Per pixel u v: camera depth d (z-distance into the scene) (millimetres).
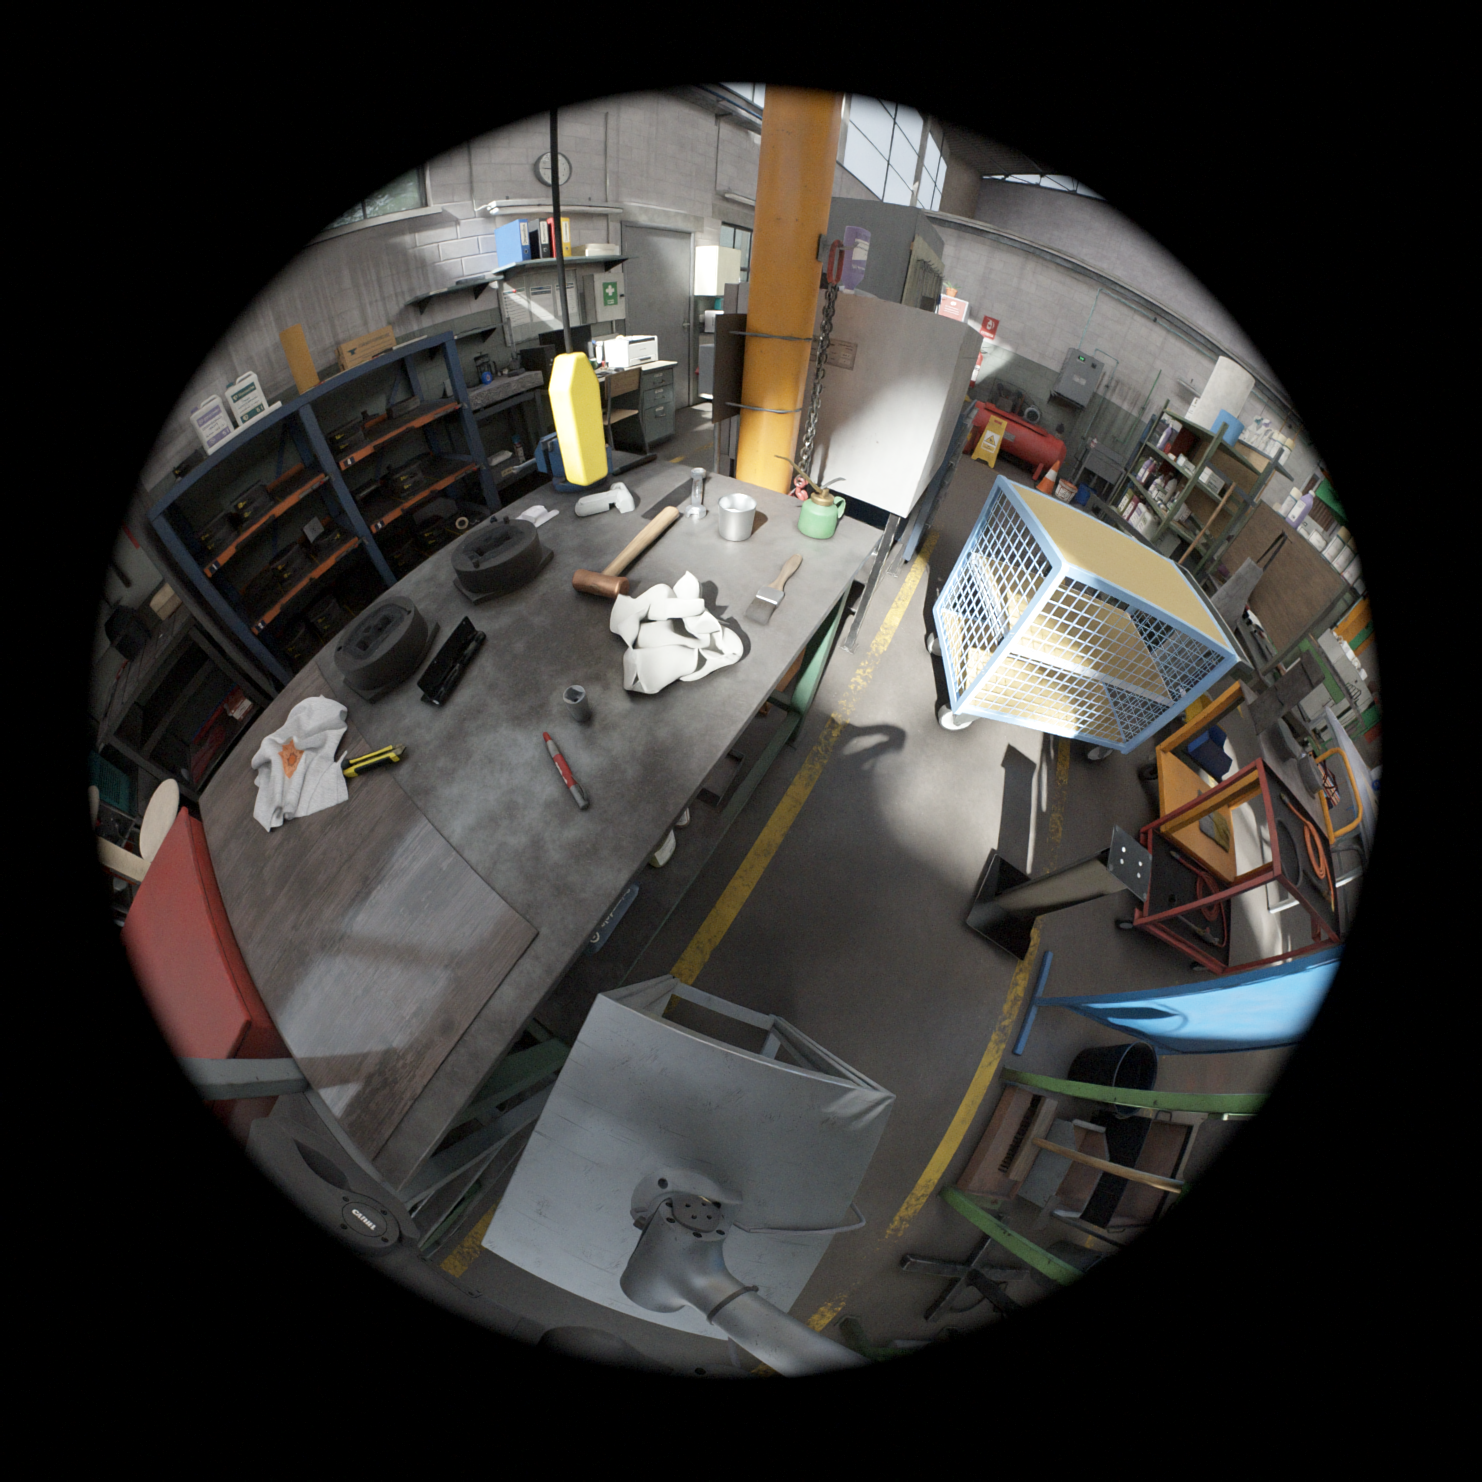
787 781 1481
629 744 527
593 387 461
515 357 1807
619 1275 191
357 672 493
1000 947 1162
